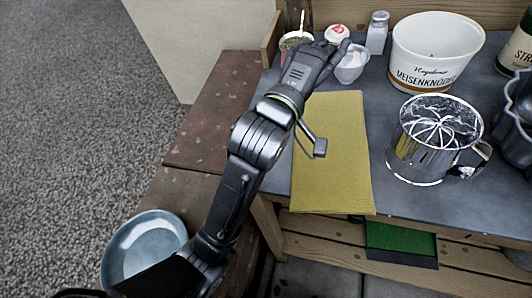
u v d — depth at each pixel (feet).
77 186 5.708
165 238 2.074
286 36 2.014
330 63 1.289
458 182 1.500
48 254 4.885
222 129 2.679
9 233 5.313
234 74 3.159
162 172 2.498
